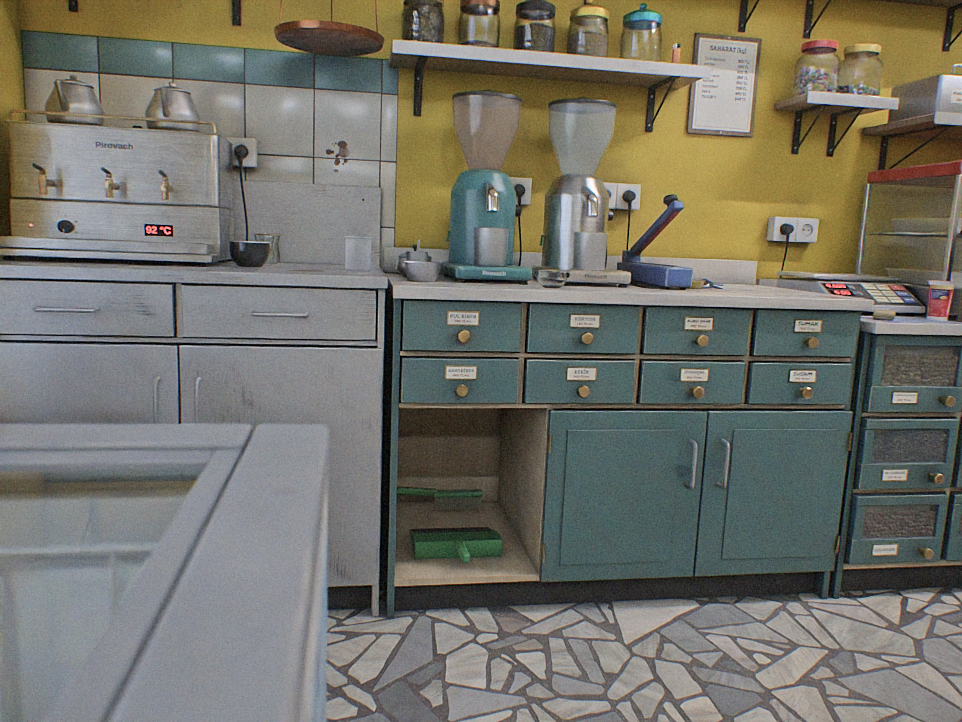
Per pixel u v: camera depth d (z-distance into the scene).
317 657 0.341
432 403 1.852
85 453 0.430
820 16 2.384
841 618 2.026
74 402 1.714
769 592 2.146
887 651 1.866
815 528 2.064
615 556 1.977
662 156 2.443
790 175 2.527
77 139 1.852
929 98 2.270
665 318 1.897
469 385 1.840
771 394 1.980
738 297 1.899
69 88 1.873
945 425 2.084
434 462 2.465
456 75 2.296
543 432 1.936
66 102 1.848
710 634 1.914
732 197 2.505
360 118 2.268
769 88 2.466
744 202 2.515
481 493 2.412
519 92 2.335
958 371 2.064
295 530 0.322
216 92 2.190
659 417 1.937
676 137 2.441
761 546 2.045
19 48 2.076
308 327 1.774
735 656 1.815
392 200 2.322
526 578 1.969
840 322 1.979
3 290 1.652
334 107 2.250
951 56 2.554
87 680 0.217
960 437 2.112
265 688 0.210
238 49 2.181
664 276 2.034
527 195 2.346
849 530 2.106
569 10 2.320
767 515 2.033
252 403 1.780
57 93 1.868
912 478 2.094
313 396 1.802
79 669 0.223
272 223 2.263
